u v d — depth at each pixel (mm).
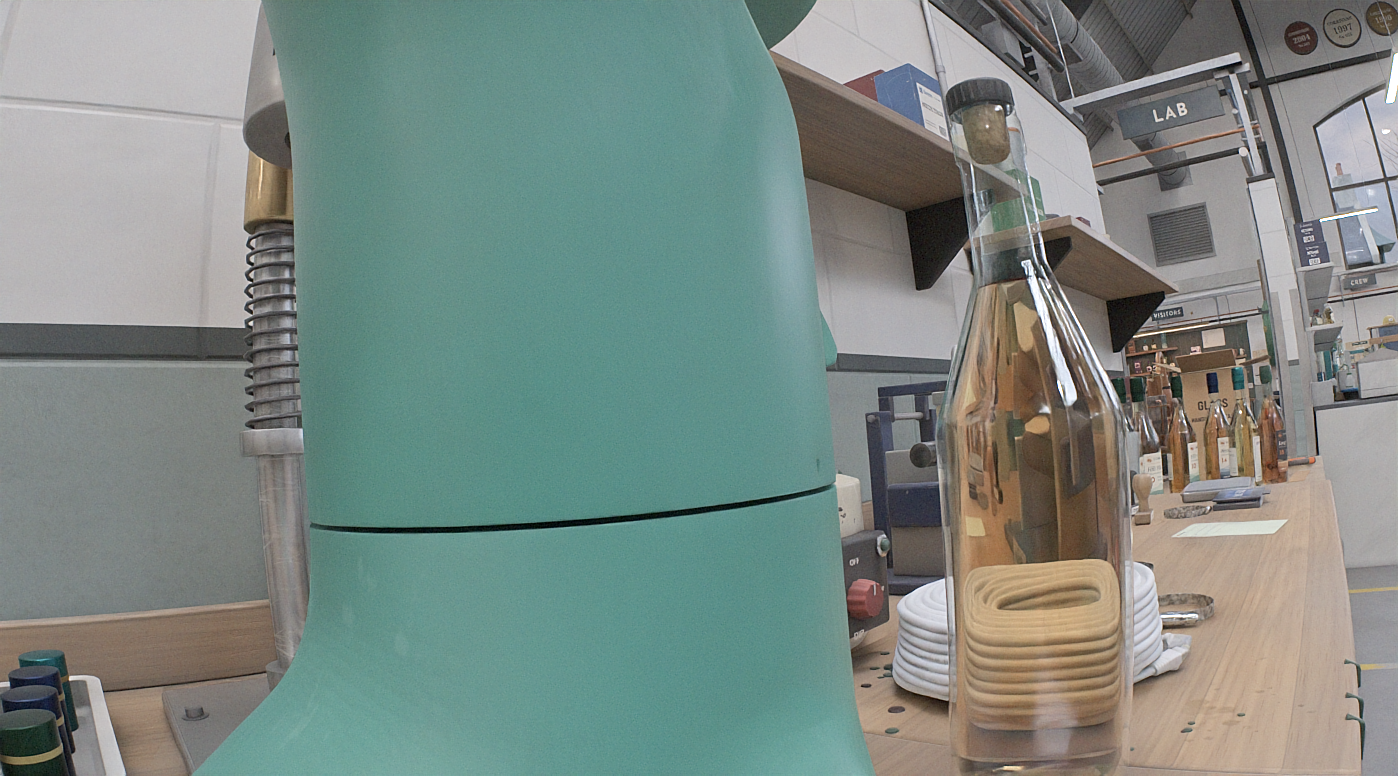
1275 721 270
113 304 515
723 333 119
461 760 95
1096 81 7954
